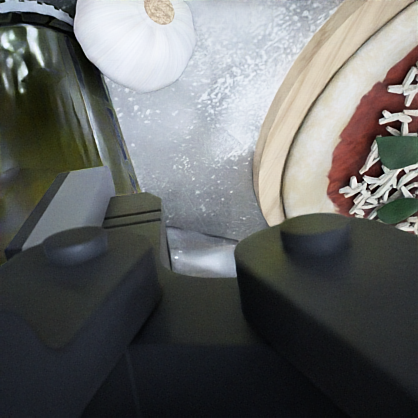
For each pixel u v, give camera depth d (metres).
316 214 0.050
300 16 0.368
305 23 0.373
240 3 0.348
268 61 0.384
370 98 0.413
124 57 0.286
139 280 0.050
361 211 0.493
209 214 0.477
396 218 0.505
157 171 0.426
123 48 0.284
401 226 0.529
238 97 0.399
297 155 0.424
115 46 0.285
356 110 0.417
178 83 0.377
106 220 0.081
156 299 0.053
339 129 0.421
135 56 0.286
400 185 0.485
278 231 0.052
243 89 0.396
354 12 0.362
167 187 0.441
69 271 0.050
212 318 0.051
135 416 0.050
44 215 0.071
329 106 0.397
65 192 0.081
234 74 0.385
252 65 0.382
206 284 0.057
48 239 0.054
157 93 0.378
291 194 0.451
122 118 0.384
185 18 0.303
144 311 0.051
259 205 0.480
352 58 0.382
